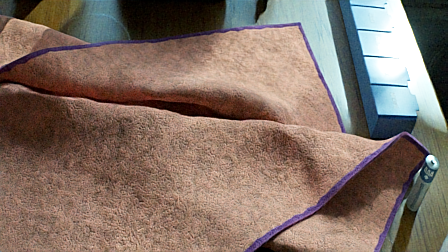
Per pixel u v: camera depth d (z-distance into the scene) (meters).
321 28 0.513
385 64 0.464
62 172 0.391
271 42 0.491
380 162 0.429
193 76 0.448
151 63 0.453
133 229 0.373
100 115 0.402
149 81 0.430
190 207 0.379
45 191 0.381
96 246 0.364
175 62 0.462
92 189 0.387
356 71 0.484
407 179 0.425
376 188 0.416
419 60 0.507
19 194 0.377
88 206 0.379
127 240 0.369
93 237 0.367
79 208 0.378
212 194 0.386
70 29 0.474
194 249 0.368
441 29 1.483
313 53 0.493
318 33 0.509
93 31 0.476
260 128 0.417
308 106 0.453
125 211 0.380
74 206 0.378
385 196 0.413
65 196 0.381
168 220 0.376
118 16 0.489
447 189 0.427
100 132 0.399
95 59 0.439
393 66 0.464
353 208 0.401
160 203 0.381
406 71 0.463
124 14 0.492
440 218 0.411
